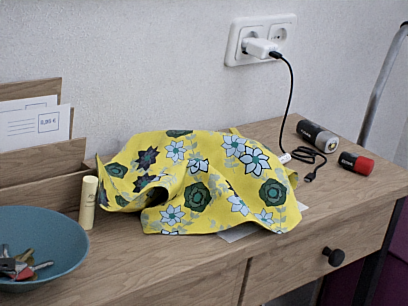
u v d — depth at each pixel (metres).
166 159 0.971
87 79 0.977
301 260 1.021
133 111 1.062
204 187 0.905
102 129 1.035
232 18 1.120
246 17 1.138
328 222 1.001
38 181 0.834
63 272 0.708
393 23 1.445
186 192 0.912
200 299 0.887
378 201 1.078
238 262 0.910
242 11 1.129
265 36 1.178
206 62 1.123
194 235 0.885
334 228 1.047
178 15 1.040
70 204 0.881
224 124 1.221
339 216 1.015
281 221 0.930
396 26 1.457
